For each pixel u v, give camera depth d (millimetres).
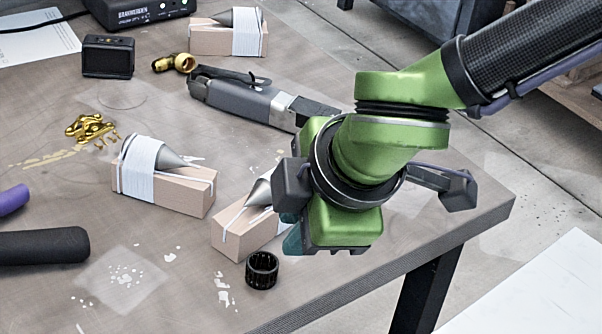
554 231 2243
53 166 878
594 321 783
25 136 915
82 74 1025
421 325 1054
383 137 460
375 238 563
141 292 746
